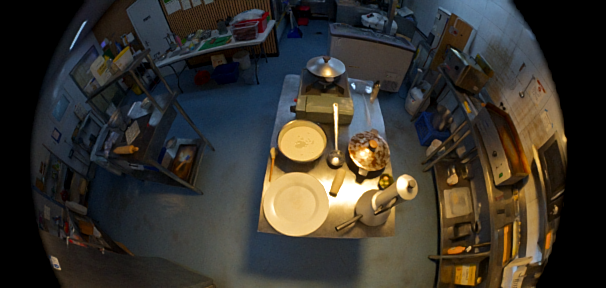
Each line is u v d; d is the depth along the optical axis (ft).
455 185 4.234
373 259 4.326
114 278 1.177
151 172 5.056
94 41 3.218
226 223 4.990
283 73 7.784
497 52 1.791
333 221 2.139
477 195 3.778
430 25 5.203
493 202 1.897
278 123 2.813
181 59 5.576
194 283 3.019
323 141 2.425
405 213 4.830
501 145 1.785
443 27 3.401
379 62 5.492
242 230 4.895
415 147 5.819
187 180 4.870
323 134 2.383
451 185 4.253
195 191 4.973
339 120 2.652
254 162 5.836
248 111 6.820
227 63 8.183
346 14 7.182
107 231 4.519
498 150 1.891
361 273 4.175
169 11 4.763
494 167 2.024
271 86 7.400
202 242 4.709
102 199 5.283
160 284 2.114
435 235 4.360
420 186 5.163
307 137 2.466
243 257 4.535
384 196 1.536
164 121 3.513
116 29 3.928
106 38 3.953
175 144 5.445
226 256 4.538
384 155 2.212
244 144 6.156
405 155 5.697
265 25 5.527
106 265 1.330
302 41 9.278
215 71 7.354
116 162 4.307
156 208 5.184
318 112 2.540
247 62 7.887
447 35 3.348
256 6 5.644
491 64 2.343
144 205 5.225
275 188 2.303
